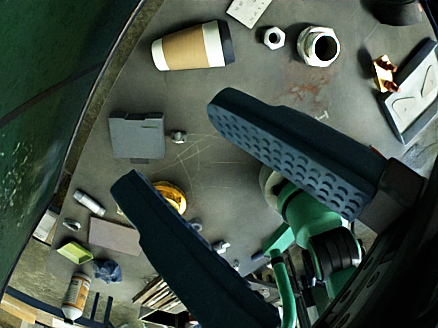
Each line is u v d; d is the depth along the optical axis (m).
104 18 0.495
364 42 0.303
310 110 0.380
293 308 0.361
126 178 0.063
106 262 0.619
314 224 0.309
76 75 0.575
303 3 0.272
